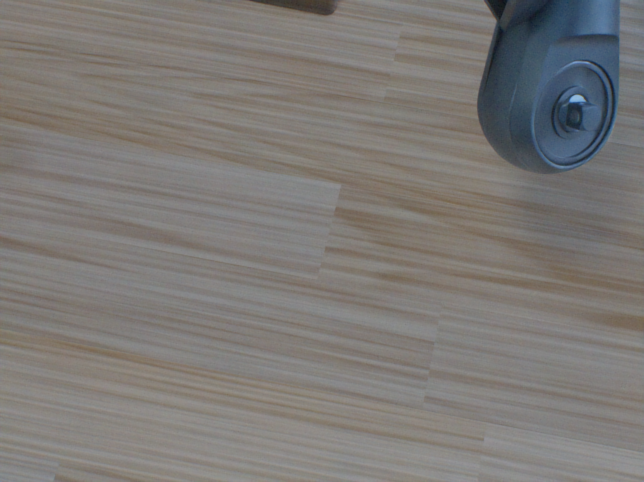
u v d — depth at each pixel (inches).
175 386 18.62
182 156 20.96
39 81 21.74
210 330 19.16
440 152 21.19
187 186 20.62
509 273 19.91
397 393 18.68
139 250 19.91
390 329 19.28
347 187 20.72
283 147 21.13
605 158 21.23
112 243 19.96
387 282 19.74
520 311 19.53
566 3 14.08
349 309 19.45
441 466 18.07
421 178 20.87
